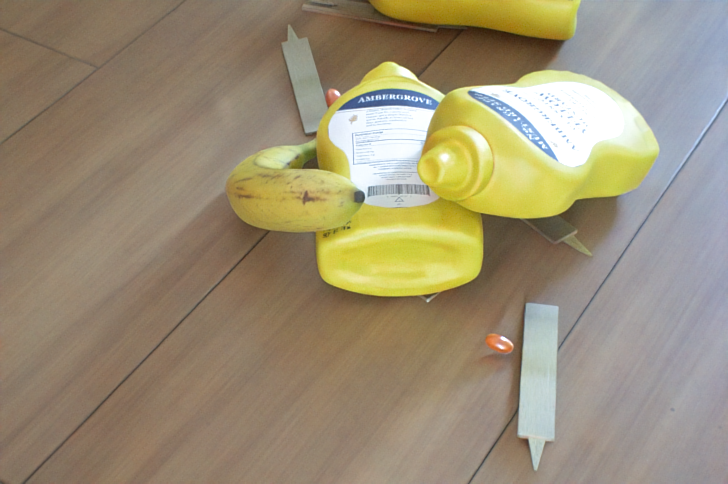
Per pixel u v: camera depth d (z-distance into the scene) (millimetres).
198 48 994
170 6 1033
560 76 872
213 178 889
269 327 793
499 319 801
